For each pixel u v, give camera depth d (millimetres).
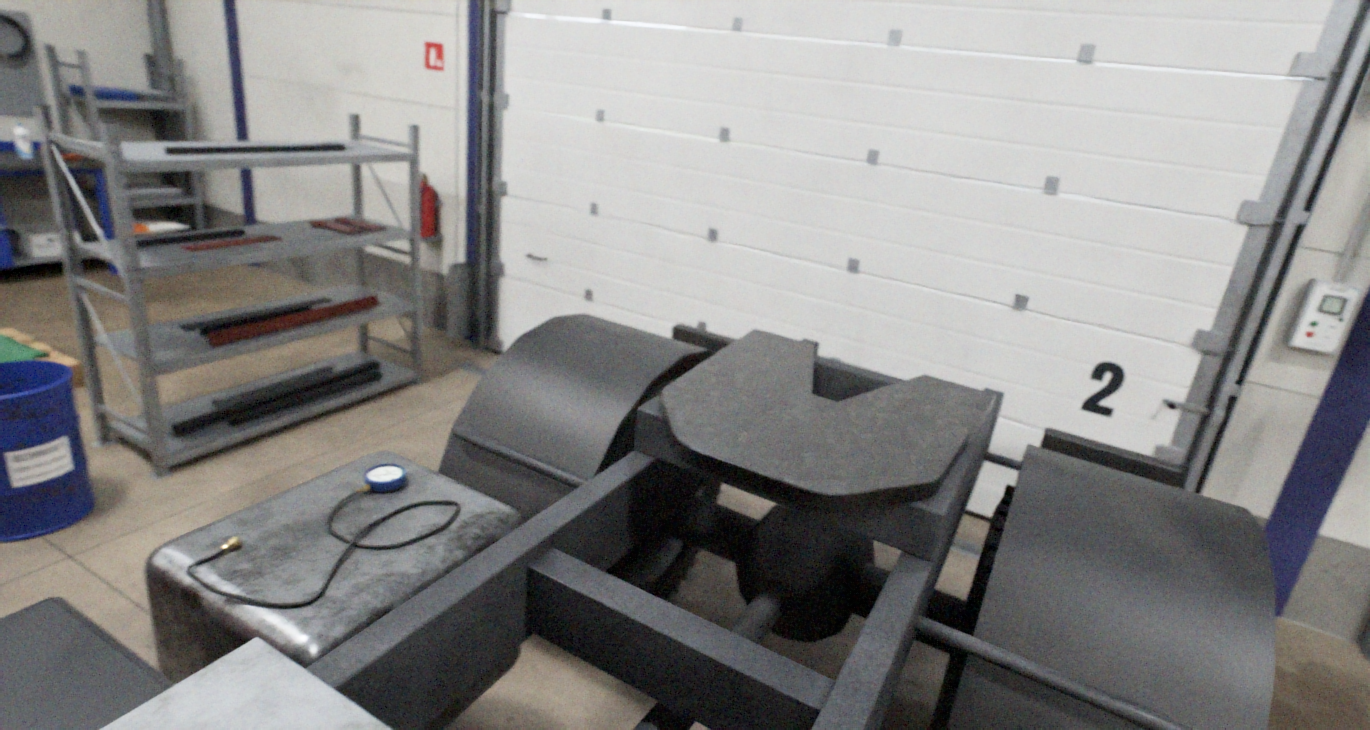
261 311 4057
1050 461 2131
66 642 1427
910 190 3669
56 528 3005
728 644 1505
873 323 3928
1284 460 3237
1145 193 3193
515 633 1699
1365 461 3103
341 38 5431
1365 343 3008
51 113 3155
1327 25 2791
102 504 3205
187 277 6170
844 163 3797
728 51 3952
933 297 3742
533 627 1712
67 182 6099
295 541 1687
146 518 3147
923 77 3513
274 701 1185
